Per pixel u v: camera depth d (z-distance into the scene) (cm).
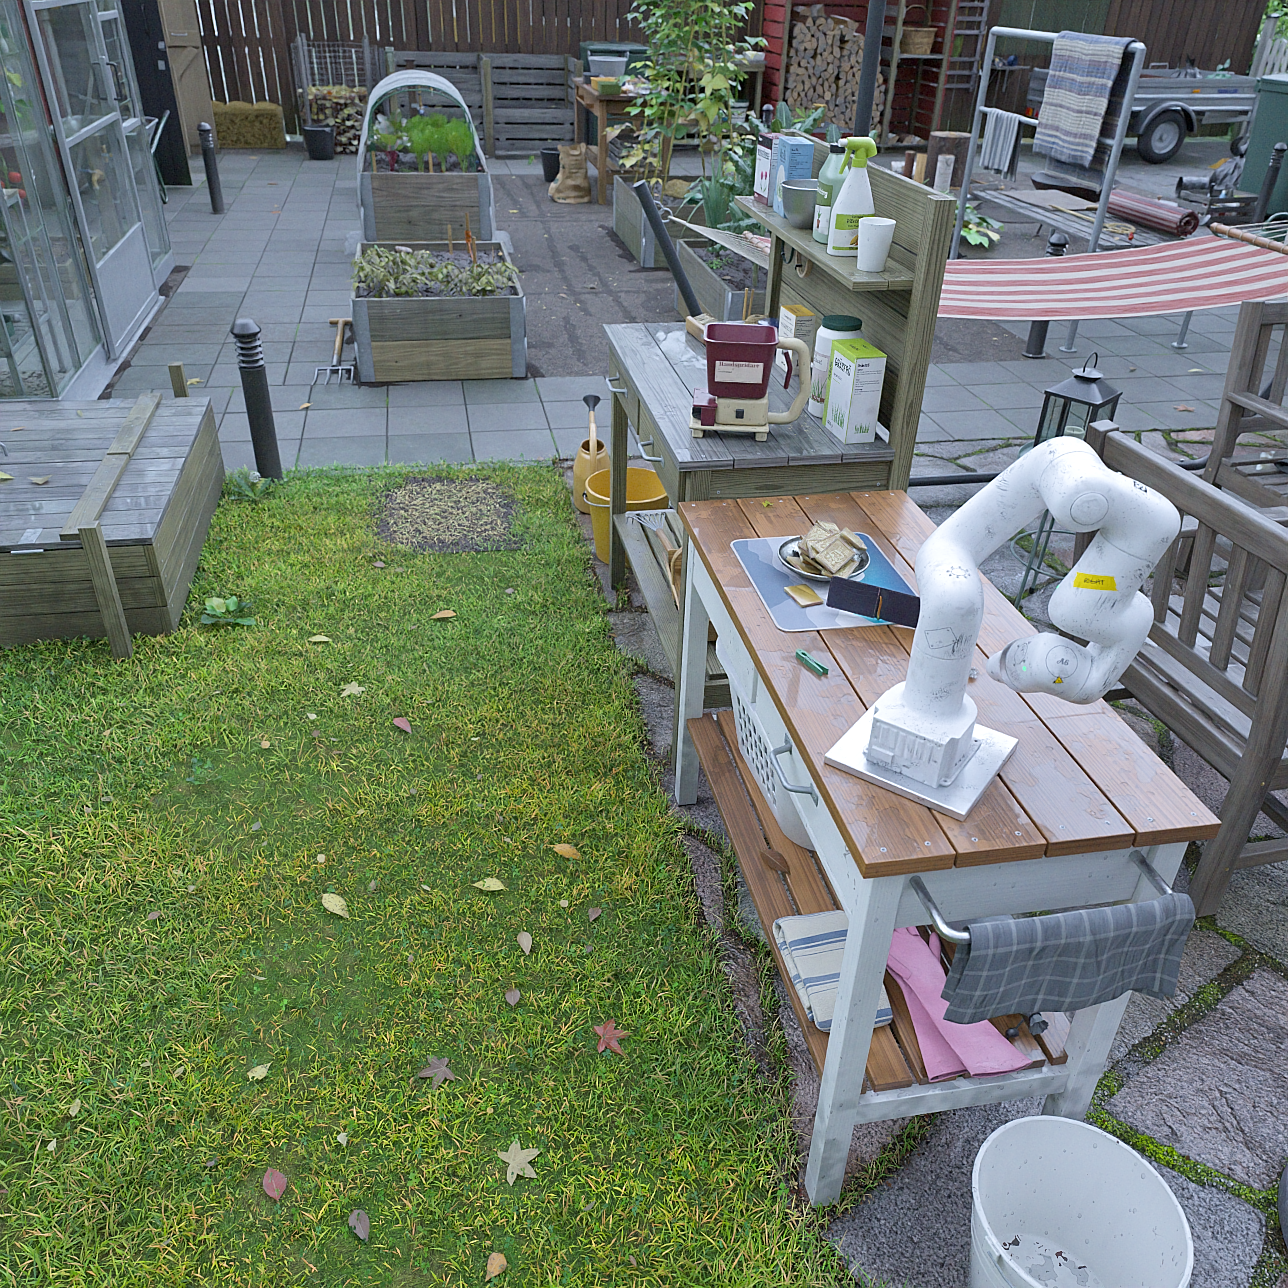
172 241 756.5
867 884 143.5
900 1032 178.7
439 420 482.7
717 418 238.6
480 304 512.8
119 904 233.3
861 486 242.4
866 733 158.1
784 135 285.0
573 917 233.3
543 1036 205.8
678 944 227.7
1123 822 145.4
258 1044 204.3
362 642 324.5
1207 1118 197.1
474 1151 187.5
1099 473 130.3
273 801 262.7
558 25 1161.1
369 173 674.4
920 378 230.0
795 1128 192.7
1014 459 462.2
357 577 355.6
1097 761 156.5
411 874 242.9
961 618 139.6
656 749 284.3
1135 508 130.6
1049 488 134.0
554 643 327.2
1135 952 142.2
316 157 1068.2
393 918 231.3
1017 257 791.6
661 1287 169.3
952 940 136.1
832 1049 163.3
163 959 220.8
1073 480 130.4
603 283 698.6
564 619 338.0
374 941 226.3
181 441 367.4
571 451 456.4
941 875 145.5
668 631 282.2
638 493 380.0
